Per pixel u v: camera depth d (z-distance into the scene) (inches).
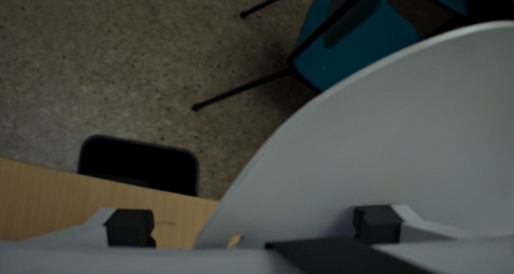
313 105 3.59
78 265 2.53
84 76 50.84
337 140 4.24
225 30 62.21
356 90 3.71
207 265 2.59
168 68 56.54
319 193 4.57
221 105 59.08
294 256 2.45
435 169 4.92
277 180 4.10
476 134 4.72
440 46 3.56
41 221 11.76
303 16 70.21
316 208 4.65
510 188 5.05
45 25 49.67
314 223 4.72
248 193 3.89
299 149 4.03
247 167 3.72
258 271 2.51
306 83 44.76
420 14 86.95
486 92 4.40
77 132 48.99
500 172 4.97
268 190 4.09
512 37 3.81
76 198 12.42
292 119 3.64
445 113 4.49
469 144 4.78
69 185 12.41
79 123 49.34
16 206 11.49
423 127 4.54
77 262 2.57
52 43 49.68
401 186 4.96
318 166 4.34
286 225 4.49
